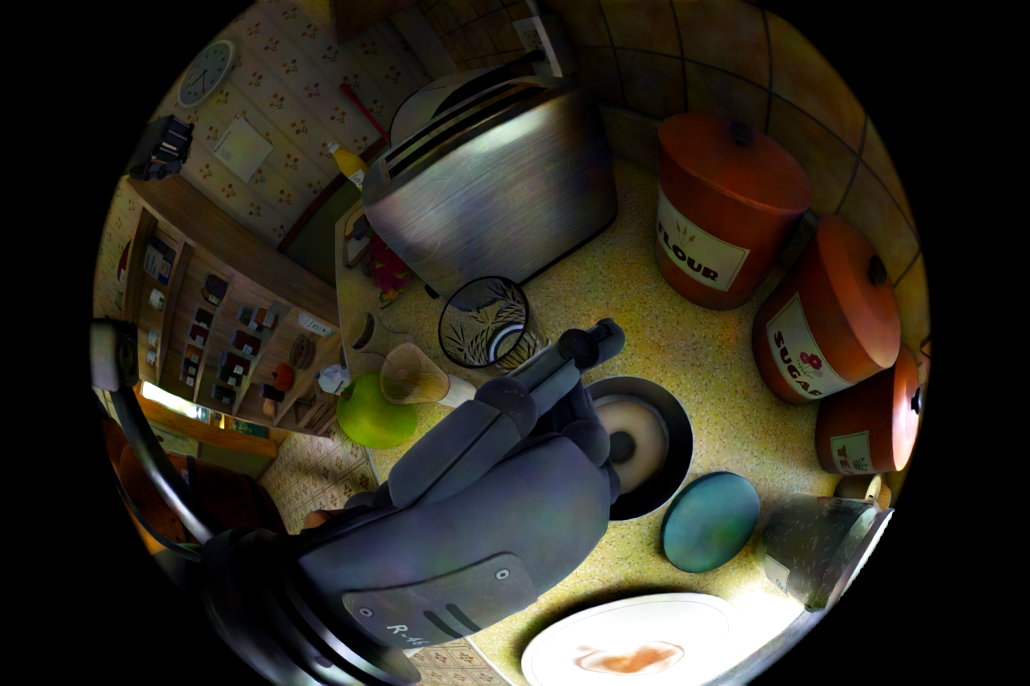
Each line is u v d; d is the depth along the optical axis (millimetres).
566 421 69
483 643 164
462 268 260
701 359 220
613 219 304
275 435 1981
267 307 989
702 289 211
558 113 166
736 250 145
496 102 190
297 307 847
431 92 402
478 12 236
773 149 96
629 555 175
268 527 213
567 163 208
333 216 940
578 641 136
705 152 120
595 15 140
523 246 270
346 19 144
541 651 134
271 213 731
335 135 681
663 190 179
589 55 224
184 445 889
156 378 388
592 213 273
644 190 317
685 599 117
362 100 629
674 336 240
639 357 247
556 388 73
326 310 1029
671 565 153
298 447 1742
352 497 581
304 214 837
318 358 1155
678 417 165
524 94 191
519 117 162
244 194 580
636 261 285
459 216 210
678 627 105
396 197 178
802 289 107
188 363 603
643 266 279
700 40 85
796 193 85
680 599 119
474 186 194
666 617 118
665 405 184
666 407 185
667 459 195
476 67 453
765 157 98
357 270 508
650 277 271
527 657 131
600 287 290
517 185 209
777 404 167
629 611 135
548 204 239
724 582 115
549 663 123
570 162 208
